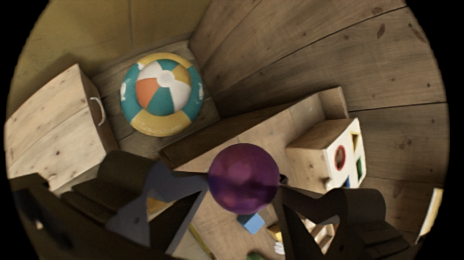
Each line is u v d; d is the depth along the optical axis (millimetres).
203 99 1073
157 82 678
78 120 483
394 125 275
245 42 601
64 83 448
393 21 171
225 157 95
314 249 67
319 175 309
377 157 346
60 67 488
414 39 147
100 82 817
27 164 359
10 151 301
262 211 353
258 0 444
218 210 314
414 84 193
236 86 798
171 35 877
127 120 892
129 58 870
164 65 697
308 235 76
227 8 577
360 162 334
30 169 366
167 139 985
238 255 330
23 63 255
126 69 881
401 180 287
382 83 269
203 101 1077
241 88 772
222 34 693
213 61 864
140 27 642
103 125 679
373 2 185
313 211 61
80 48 492
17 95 335
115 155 51
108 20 461
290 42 443
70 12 280
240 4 513
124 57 824
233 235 326
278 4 396
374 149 349
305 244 70
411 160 248
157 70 681
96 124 567
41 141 403
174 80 707
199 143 549
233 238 326
